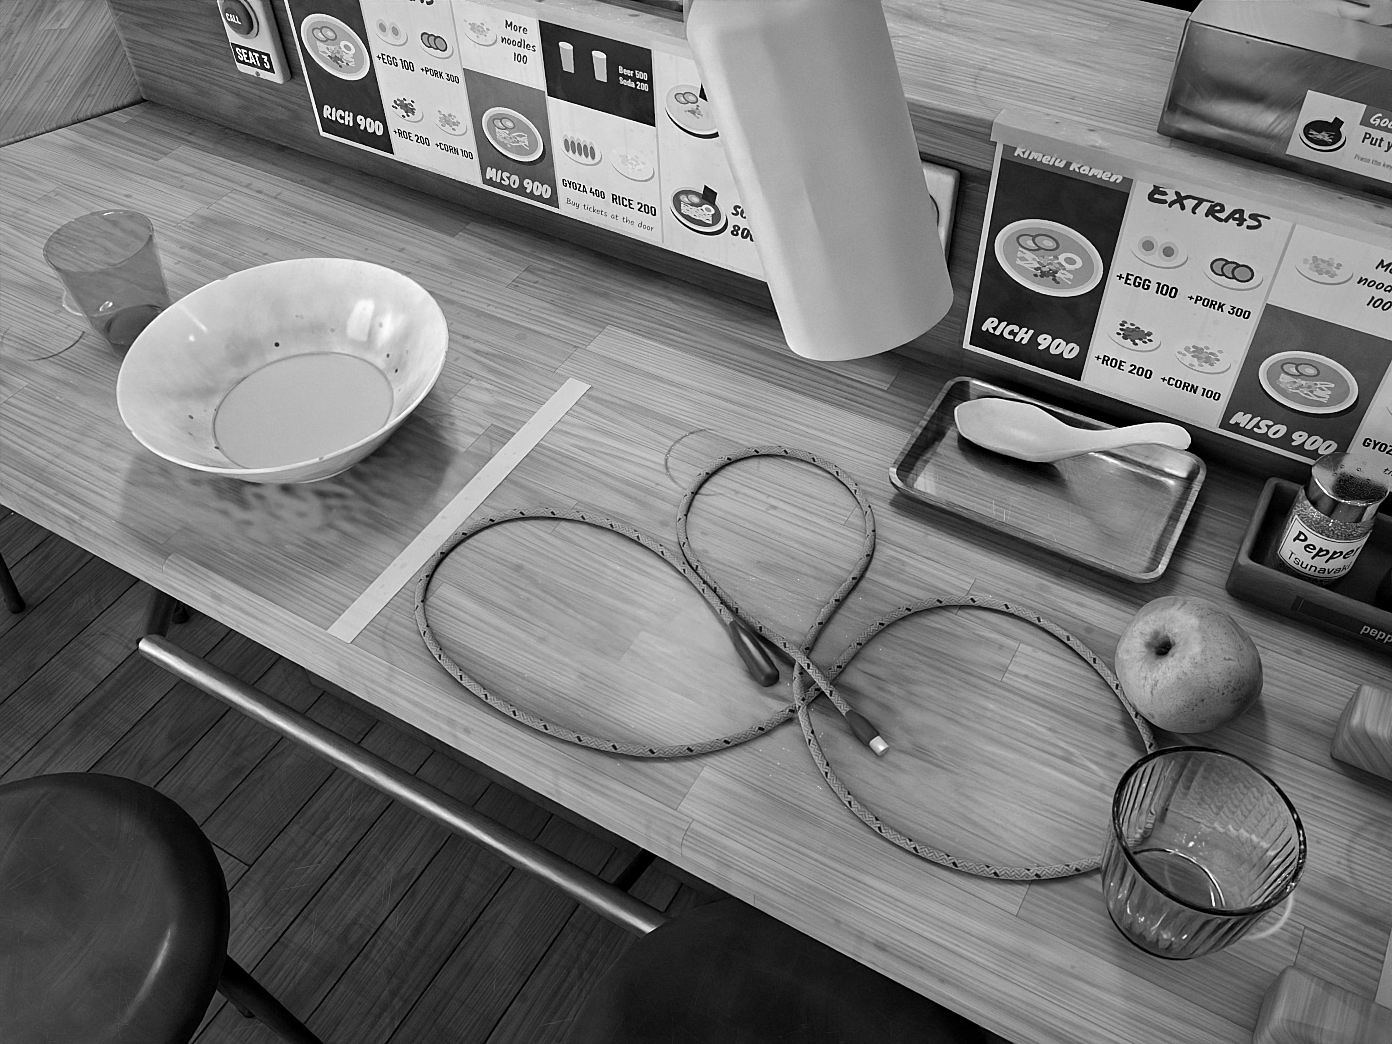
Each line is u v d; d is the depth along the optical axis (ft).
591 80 2.847
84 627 6.214
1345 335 2.321
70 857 3.168
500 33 2.893
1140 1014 1.911
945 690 2.318
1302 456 2.544
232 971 3.329
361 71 3.219
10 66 4.001
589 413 2.839
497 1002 4.918
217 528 2.630
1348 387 2.388
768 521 2.608
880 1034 2.829
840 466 2.710
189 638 6.154
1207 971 1.953
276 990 4.967
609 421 2.820
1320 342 2.356
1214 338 2.468
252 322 2.845
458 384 2.916
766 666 2.317
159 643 5.203
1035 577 2.492
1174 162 2.295
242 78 3.519
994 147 2.446
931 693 2.314
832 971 2.927
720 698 2.317
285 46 3.336
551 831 5.412
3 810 3.255
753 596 2.476
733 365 2.938
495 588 2.504
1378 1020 1.786
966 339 2.792
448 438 2.796
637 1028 2.847
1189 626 2.117
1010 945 1.990
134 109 3.795
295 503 2.672
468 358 2.977
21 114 3.795
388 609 2.475
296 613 2.473
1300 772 2.185
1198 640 2.101
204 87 3.637
